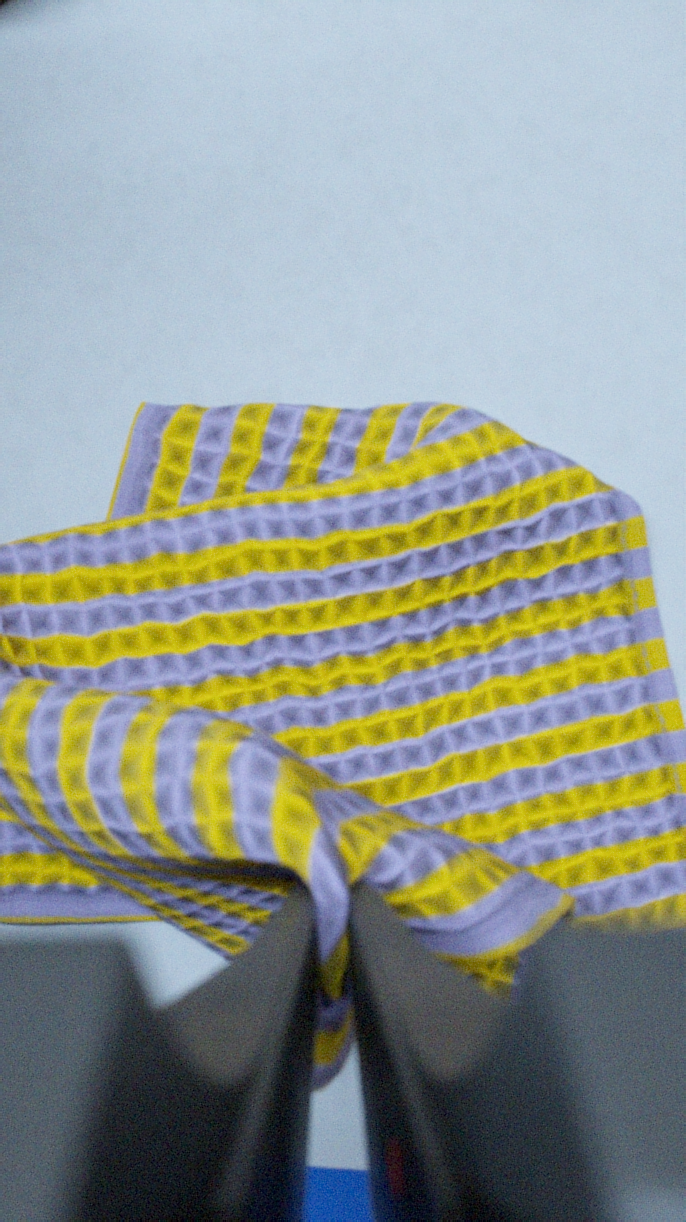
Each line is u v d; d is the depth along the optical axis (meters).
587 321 0.237
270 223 0.241
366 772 0.230
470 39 0.239
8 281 0.243
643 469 0.236
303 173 0.240
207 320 0.241
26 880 0.231
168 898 0.199
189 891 0.193
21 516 0.242
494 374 0.238
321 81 0.240
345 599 0.220
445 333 0.239
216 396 0.241
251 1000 0.087
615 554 0.230
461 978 0.093
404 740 0.230
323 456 0.232
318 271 0.240
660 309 0.237
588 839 0.234
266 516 0.216
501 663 0.233
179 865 0.166
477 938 0.149
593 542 0.228
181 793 0.150
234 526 0.218
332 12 0.240
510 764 0.235
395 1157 0.079
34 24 0.243
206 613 0.224
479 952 0.150
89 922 0.241
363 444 0.232
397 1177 0.079
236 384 0.240
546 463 0.223
